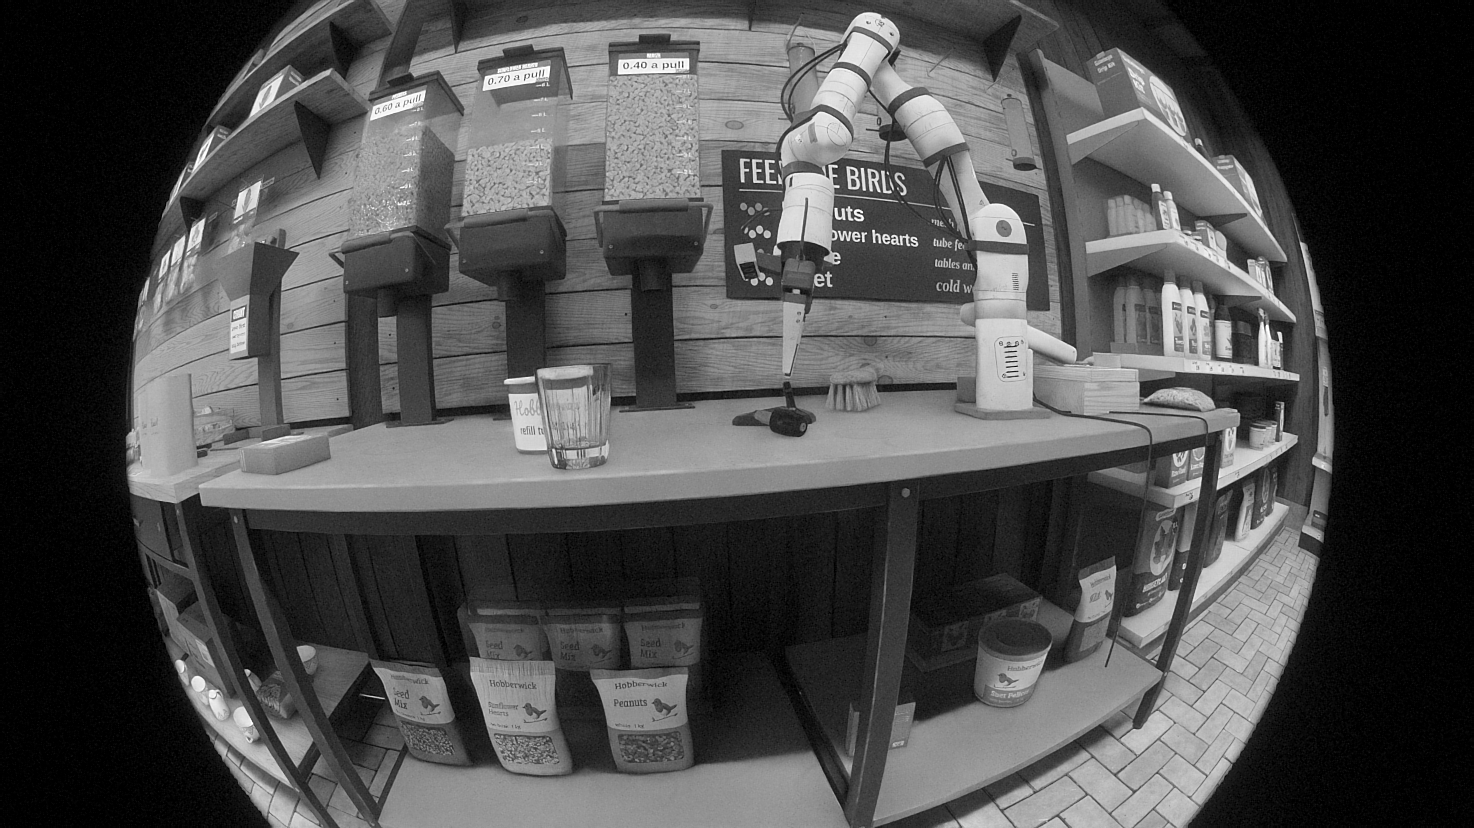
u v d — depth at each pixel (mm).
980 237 710
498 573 1178
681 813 707
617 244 815
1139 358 1118
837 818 673
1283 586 953
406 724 720
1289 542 1247
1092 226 1303
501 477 466
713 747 894
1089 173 1282
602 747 882
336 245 973
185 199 606
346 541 1021
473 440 710
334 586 1098
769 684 1113
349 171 948
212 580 939
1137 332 1197
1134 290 1187
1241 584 1225
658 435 698
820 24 1101
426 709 722
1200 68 1234
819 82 1128
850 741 829
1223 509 1277
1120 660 915
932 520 1358
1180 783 512
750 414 759
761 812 706
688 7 1040
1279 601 890
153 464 382
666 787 775
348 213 967
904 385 1290
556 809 688
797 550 1299
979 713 893
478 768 759
